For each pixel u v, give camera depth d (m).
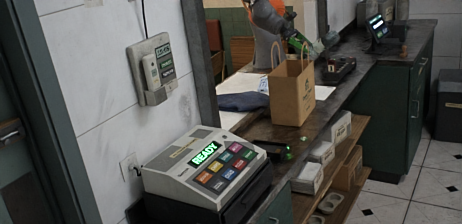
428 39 3.065
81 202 1.262
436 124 3.409
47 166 1.240
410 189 2.928
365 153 3.021
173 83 1.538
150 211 1.473
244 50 4.389
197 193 1.317
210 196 1.310
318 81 2.489
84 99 1.244
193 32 1.596
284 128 1.990
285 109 1.974
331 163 2.404
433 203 2.763
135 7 1.378
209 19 4.575
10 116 1.174
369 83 2.791
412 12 3.498
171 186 1.370
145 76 1.409
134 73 1.387
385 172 3.001
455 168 3.084
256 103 2.211
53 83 1.136
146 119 1.482
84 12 1.210
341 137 2.587
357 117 2.888
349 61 2.585
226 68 4.711
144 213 1.508
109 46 1.303
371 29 2.702
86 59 1.234
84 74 1.234
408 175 3.080
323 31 2.806
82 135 1.253
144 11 1.415
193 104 1.711
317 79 2.521
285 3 4.045
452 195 2.812
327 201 2.684
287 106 1.962
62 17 1.151
